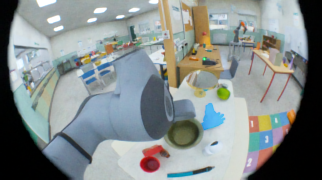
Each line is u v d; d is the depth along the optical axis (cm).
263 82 96.2
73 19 271.4
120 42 754.5
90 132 7.2
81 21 361.2
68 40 393.9
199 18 210.5
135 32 835.4
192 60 135.6
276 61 45.5
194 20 220.8
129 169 17.4
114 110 8.3
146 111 7.9
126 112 7.8
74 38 434.7
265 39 189.8
